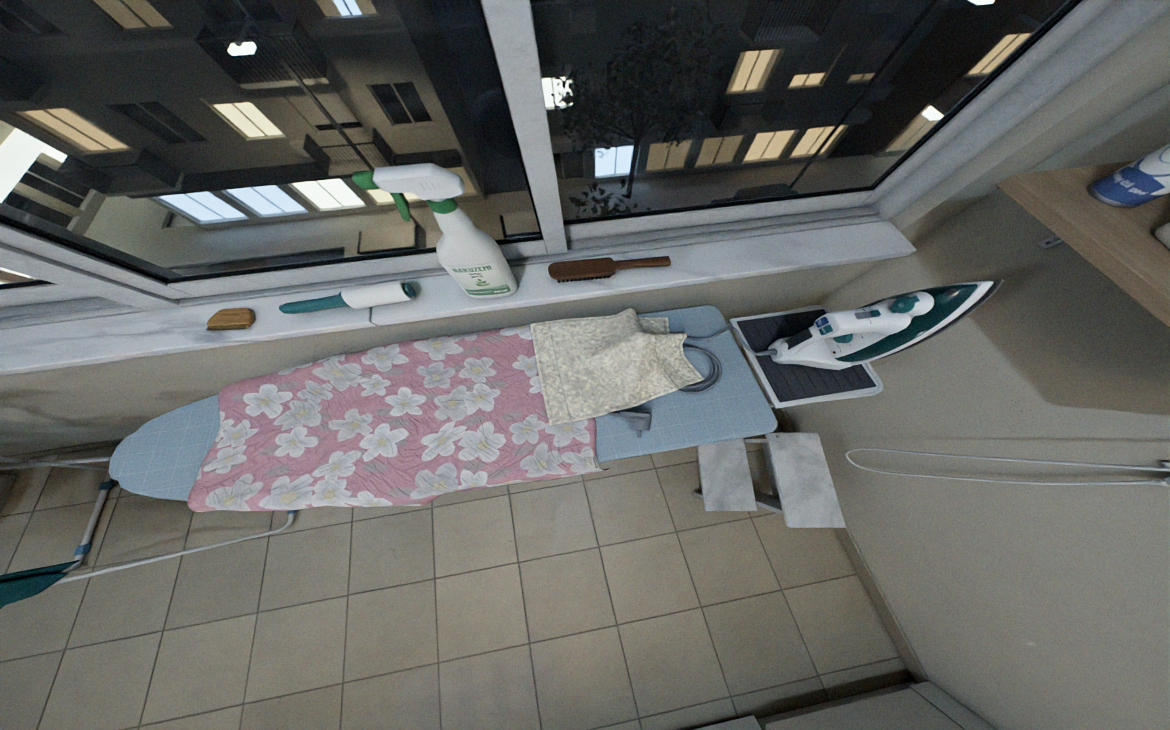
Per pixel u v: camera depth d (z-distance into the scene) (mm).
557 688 1051
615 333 616
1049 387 583
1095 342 518
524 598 1157
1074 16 375
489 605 1147
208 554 1210
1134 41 376
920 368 793
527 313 771
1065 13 375
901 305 405
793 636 1113
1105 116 446
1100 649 606
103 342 546
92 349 540
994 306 628
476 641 1103
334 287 598
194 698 1037
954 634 886
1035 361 592
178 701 1033
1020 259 577
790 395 593
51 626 1114
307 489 512
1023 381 615
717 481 1134
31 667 1067
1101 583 582
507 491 1311
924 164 580
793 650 1096
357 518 1265
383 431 554
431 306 582
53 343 545
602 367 596
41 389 744
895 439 909
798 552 1223
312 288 592
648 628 1120
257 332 556
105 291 508
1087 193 402
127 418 1066
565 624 1124
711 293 836
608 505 1290
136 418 1082
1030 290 575
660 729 1011
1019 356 611
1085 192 403
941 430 783
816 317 668
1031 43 404
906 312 403
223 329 553
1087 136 476
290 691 1045
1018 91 452
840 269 820
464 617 1131
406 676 1063
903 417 869
